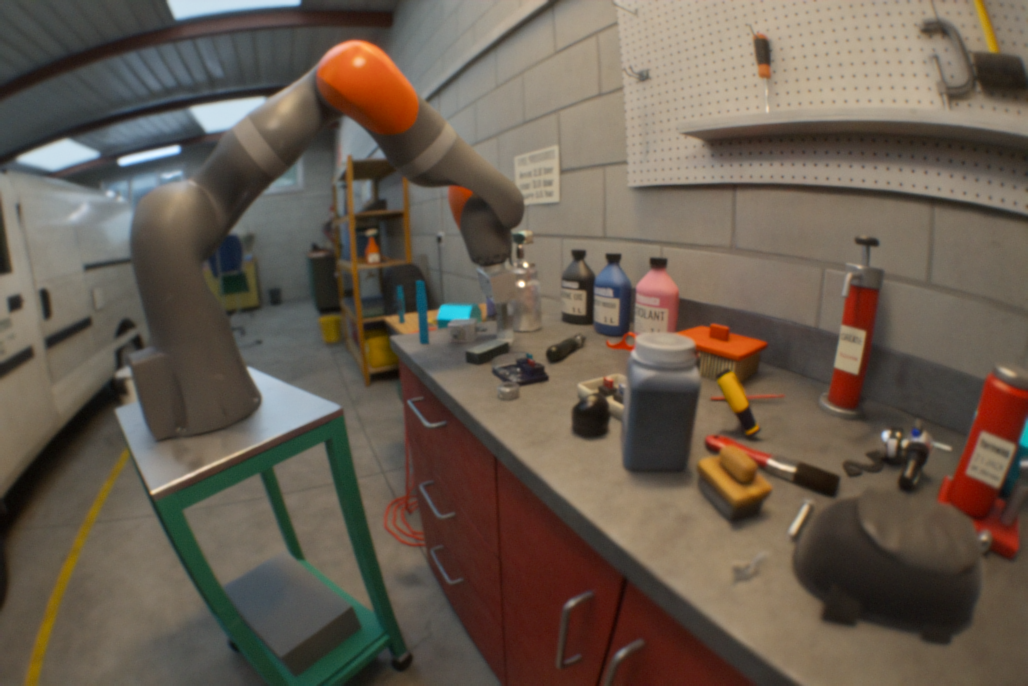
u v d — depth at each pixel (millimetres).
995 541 177
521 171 1541
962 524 175
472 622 950
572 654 486
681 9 719
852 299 492
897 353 512
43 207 1427
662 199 986
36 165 3127
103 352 2289
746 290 822
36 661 458
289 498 1762
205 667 811
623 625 374
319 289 5900
